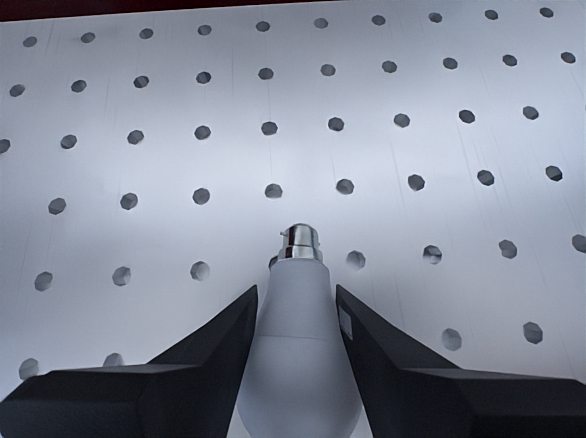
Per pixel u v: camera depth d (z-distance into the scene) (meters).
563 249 0.159
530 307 0.150
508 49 0.202
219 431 0.076
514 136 0.181
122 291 0.154
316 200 0.169
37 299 0.153
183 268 0.157
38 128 0.185
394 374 0.064
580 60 0.199
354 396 0.094
